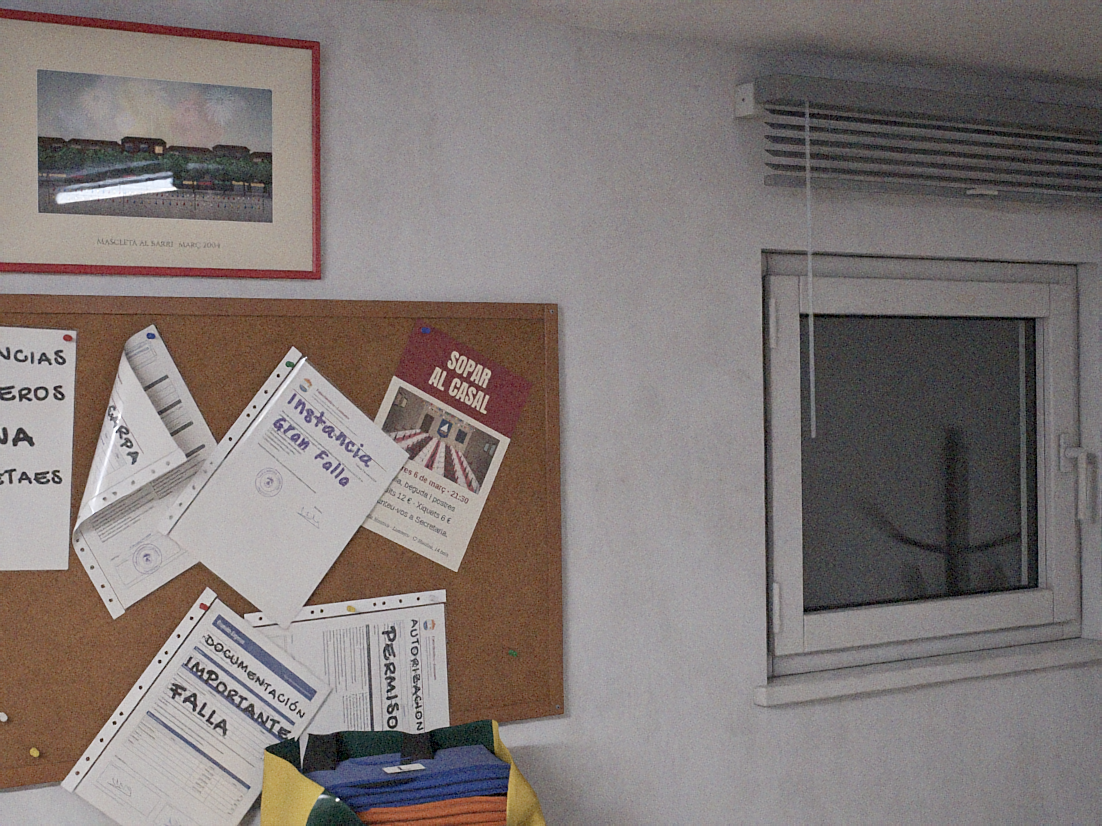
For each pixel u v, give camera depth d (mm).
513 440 2556
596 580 2654
